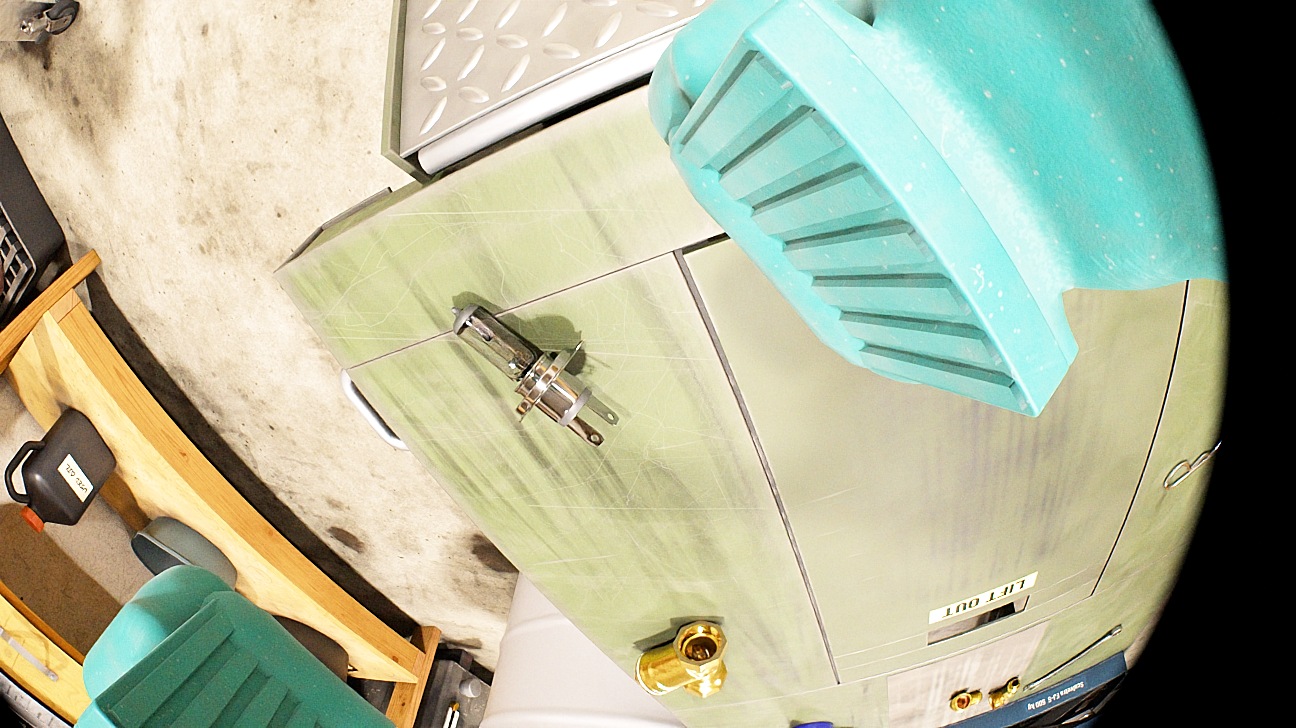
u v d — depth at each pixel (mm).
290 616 1433
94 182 960
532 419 327
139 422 1080
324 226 339
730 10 54
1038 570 357
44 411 1144
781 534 355
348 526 1452
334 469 1313
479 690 1683
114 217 1003
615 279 269
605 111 227
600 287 273
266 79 800
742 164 54
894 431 294
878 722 579
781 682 499
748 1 54
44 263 1009
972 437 287
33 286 1146
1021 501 312
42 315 908
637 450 328
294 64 781
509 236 266
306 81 796
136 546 1238
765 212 58
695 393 299
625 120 228
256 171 896
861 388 281
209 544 1252
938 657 456
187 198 947
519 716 888
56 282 953
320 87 799
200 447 1400
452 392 325
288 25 746
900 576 372
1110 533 323
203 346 1163
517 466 352
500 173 249
